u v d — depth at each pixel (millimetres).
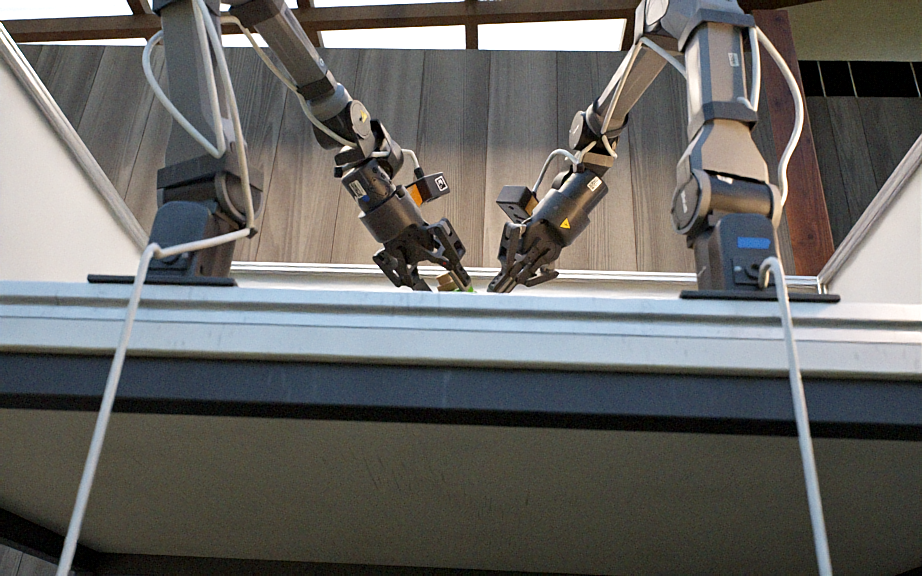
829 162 2248
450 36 2548
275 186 2040
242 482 1003
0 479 1051
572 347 636
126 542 1406
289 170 2062
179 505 1132
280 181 2047
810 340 632
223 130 781
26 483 1063
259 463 923
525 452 837
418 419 650
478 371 640
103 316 677
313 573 1474
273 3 923
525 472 902
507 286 1166
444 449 842
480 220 1972
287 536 1289
